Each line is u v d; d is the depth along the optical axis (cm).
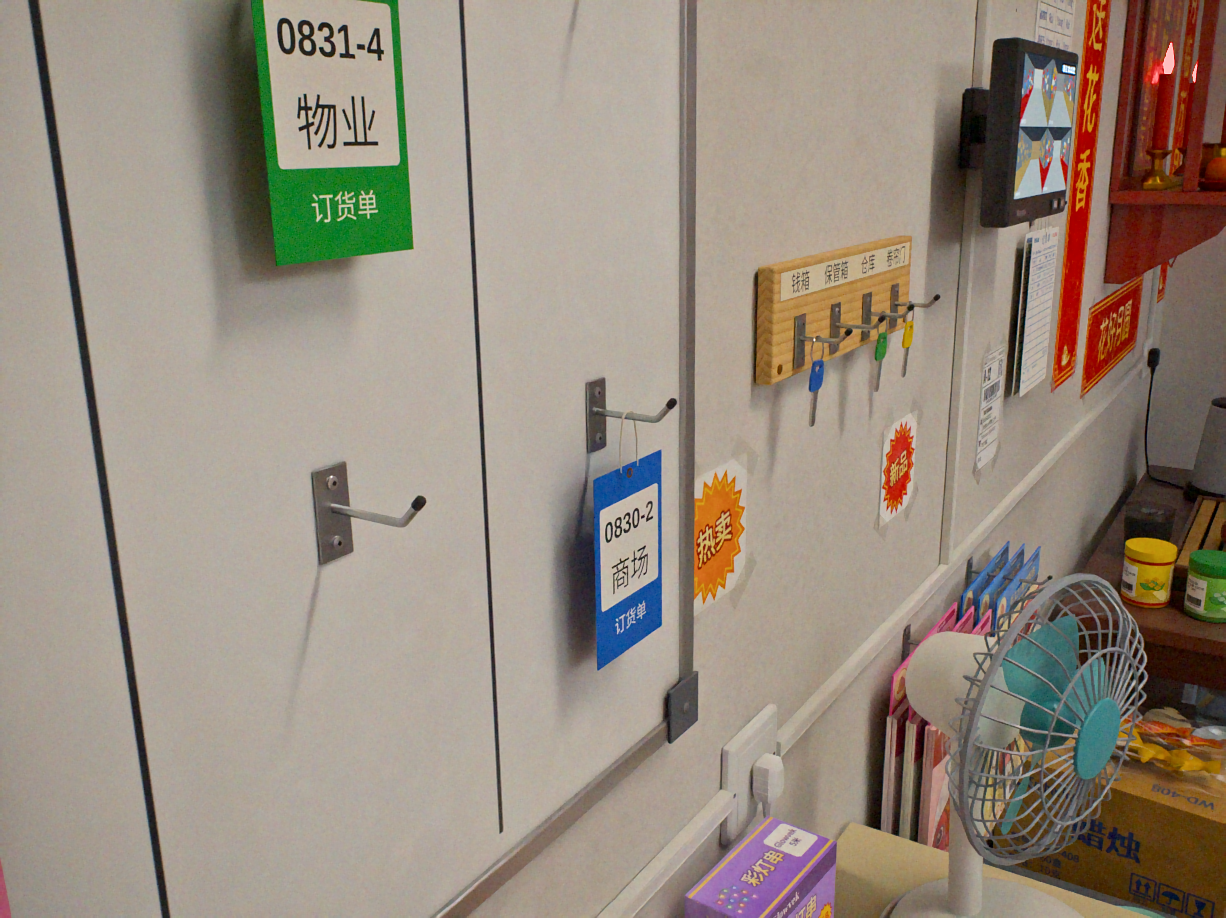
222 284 40.1
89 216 35.5
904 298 103.4
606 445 63.1
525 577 58.4
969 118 115.1
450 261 50.2
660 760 77.6
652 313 65.7
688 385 69.9
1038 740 85.8
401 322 48.1
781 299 80.3
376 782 50.7
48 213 34.4
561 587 61.5
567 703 63.6
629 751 70.3
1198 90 180.8
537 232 55.3
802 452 91.8
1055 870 167.3
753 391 82.3
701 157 71.1
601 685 66.6
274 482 43.3
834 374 95.5
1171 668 185.0
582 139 57.5
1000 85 104.4
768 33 76.6
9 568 34.9
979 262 129.1
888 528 113.8
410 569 50.7
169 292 38.3
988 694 87.4
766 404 84.5
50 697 36.6
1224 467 237.1
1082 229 176.1
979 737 87.6
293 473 44.1
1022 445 161.4
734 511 81.8
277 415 43.0
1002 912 95.8
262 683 44.2
